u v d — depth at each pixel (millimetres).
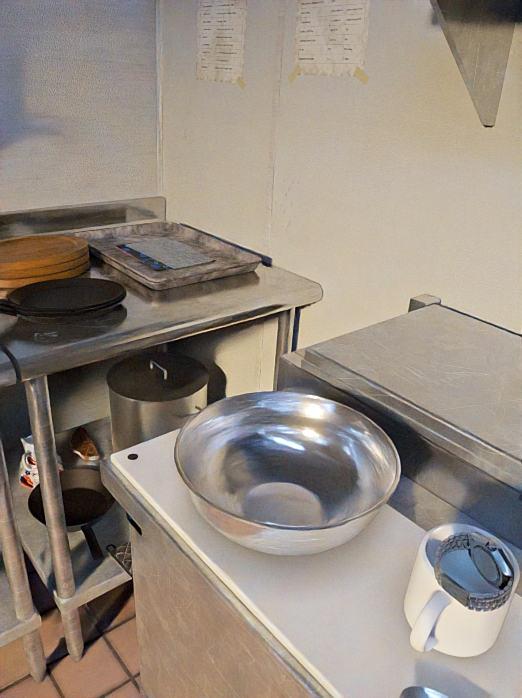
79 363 1014
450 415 730
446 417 725
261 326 1621
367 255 1263
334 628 540
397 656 516
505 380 829
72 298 1153
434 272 1140
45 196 1620
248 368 1726
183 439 660
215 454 724
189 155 1691
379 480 669
